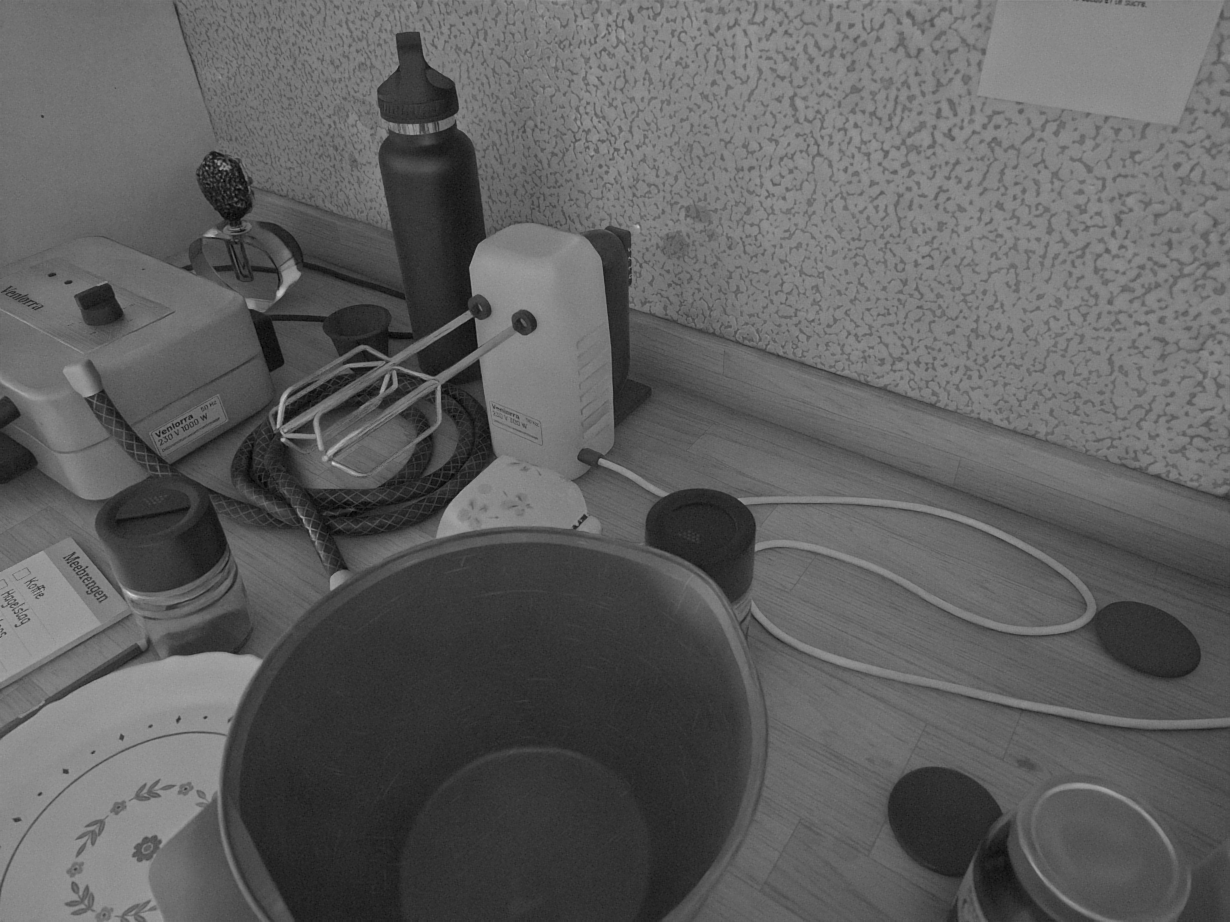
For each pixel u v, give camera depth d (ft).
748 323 2.272
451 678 1.510
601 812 1.463
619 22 2.027
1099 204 1.648
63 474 2.076
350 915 1.239
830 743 1.582
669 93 2.050
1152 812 1.100
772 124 1.942
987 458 2.007
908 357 2.054
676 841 1.354
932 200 1.826
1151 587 1.848
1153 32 1.459
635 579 1.395
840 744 1.579
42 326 2.137
